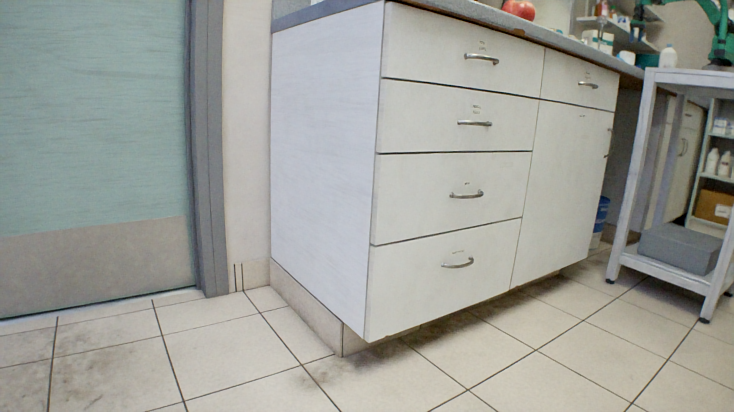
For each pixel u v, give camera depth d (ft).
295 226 3.844
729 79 3.608
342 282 3.209
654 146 6.068
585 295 4.801
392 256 2.908
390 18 2.363
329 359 3.343
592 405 2.860
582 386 3.091
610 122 4.515
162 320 3.668
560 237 4.429
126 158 3.632
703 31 7.702
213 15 3.447
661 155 6.060
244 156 4.057
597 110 4.235
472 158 3.146
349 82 2.793
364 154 2.744
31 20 2.790
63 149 3.258
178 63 3.684
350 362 3.324
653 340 3.773
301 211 3.690
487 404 2.898
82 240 3.552
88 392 2.581
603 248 6.642
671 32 8.315
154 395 2.683
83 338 3.200
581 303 4.584
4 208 3.043
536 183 3.813
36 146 3.104
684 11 7.955
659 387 3.030
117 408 2.490
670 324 4.093
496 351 3.584
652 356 3.490
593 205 4.773
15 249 3.174
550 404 2.885
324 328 3.526
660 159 6.071
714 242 4.564
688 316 4.272
